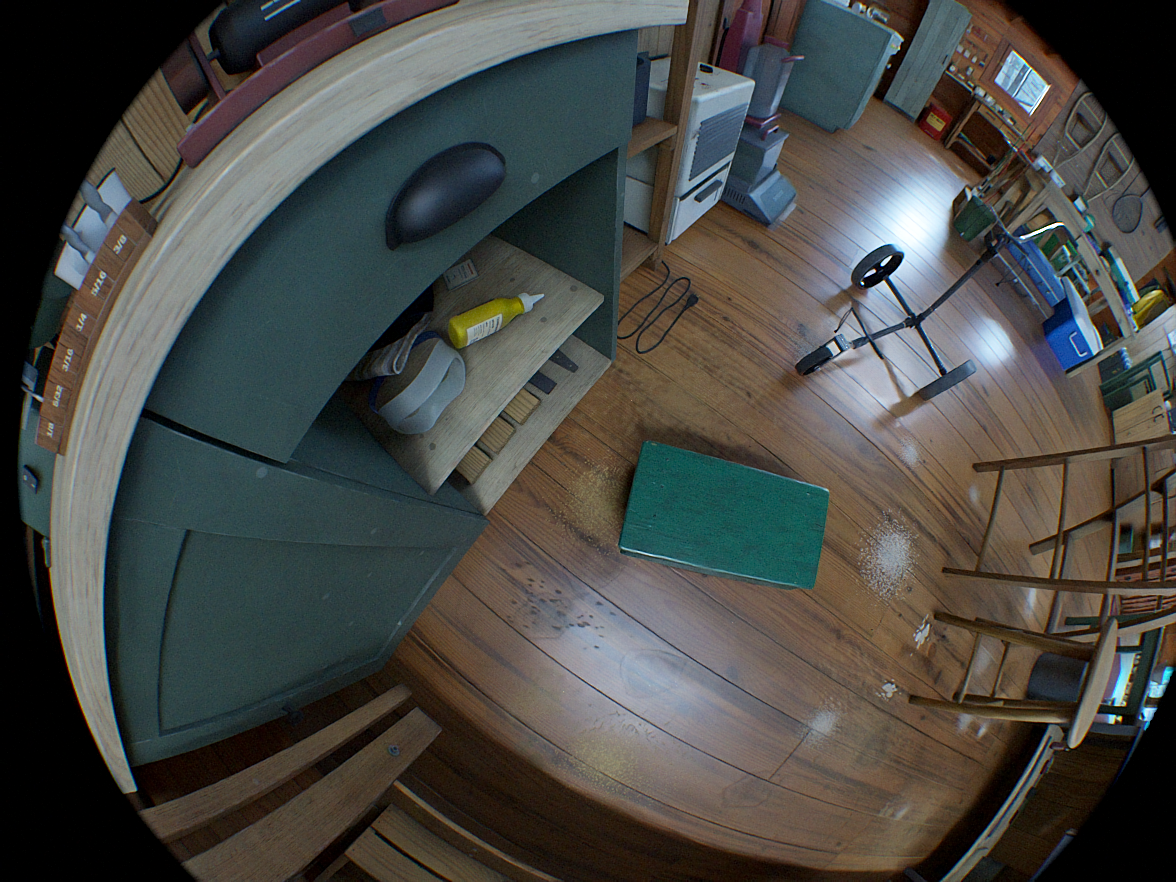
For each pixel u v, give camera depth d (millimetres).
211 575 154
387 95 86
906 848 480
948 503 836
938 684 692
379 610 490
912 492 843
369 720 498
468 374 549
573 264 561
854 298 1003
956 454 877
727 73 547
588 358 799
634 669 732
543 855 571
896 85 1484
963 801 508
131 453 66
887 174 1287
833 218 1105
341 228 137
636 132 502
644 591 776
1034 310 1093
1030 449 899
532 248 589
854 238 1083
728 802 631
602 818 619
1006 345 1028
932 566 789
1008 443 899
